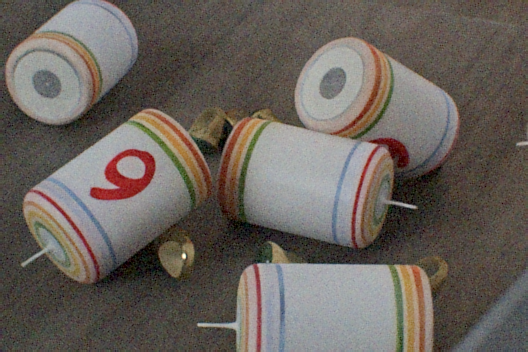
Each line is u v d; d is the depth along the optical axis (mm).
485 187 848
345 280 651
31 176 831
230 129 860
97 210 707
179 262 750
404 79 793
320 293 645
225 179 770
